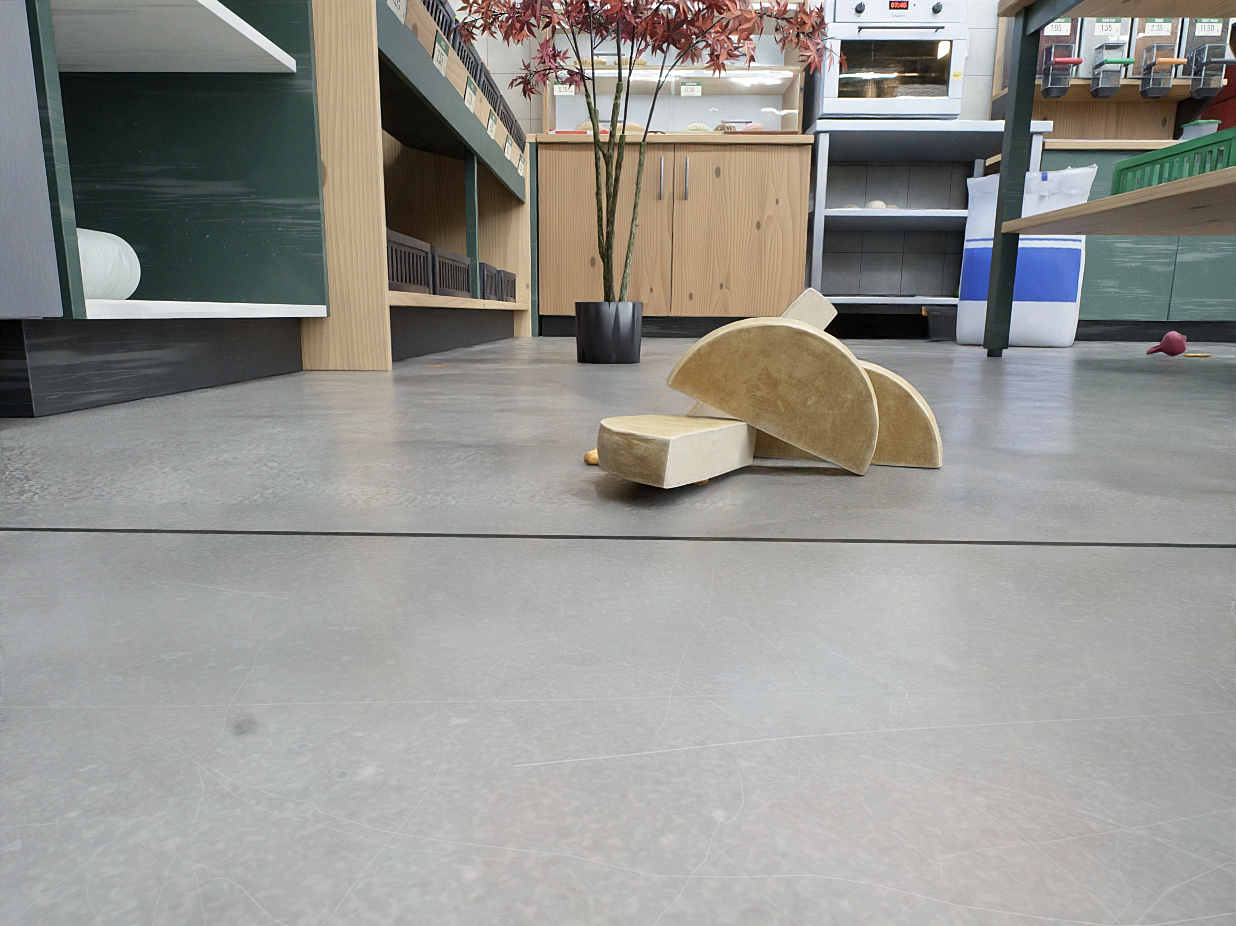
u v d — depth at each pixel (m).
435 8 1.729
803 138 3.128
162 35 1.066
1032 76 1.854
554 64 1.556
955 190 3.766
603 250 1.620
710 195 3.201
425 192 3.182
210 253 1.281
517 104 3.731
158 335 0.917
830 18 3.136
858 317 3.885
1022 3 1.811
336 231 1.298
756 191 3.195
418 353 1.791
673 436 0.404
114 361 0.839
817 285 3.279
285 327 1.256
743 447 0.499
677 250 3.244
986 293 2.679
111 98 1.239
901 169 3.752
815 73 3.288
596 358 1.578
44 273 0.670
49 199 0.687
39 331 0.732
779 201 3.200
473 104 2.084
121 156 1.255
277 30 1.216
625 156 3.179
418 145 3.034
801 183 3.185
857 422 0.487
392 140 3.147
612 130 1.557
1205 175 1.244
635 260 3.255
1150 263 3.294
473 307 2.114
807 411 0.489
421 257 1.718
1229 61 3.232
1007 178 1.899
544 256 3.259
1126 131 3.683
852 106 3.168
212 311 0.941
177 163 1.256
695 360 0.490
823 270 3.848
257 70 1.217
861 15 3.112
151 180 1.261
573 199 3.214
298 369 1.308
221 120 1.242
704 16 1.561
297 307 1.182
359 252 1.304
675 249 3.244
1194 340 3.419
